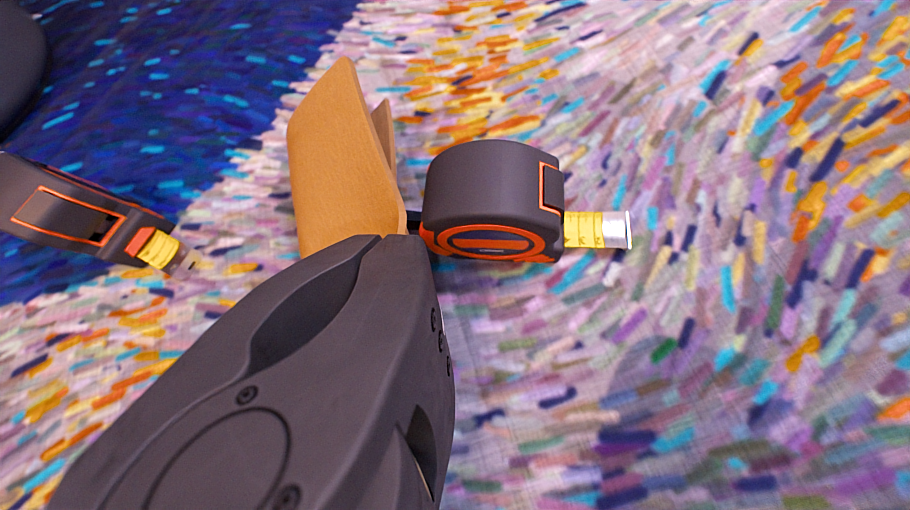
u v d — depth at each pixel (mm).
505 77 279
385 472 71
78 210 222
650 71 260
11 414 244
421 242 138
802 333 188
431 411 106
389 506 66
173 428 72
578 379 196
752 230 210
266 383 78
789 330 189
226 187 285
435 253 236
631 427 185
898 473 163
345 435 66
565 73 271
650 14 278
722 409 181
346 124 180
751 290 198
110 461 68
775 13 260
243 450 66
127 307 259
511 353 207
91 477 65
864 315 186
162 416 74
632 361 195
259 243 261
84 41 388
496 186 154
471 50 295
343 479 61
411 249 129
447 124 272
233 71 333
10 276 287
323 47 325
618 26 279
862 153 215
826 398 176
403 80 295
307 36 334
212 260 262
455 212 155
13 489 225
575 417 190
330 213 195
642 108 250
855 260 196
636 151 239
